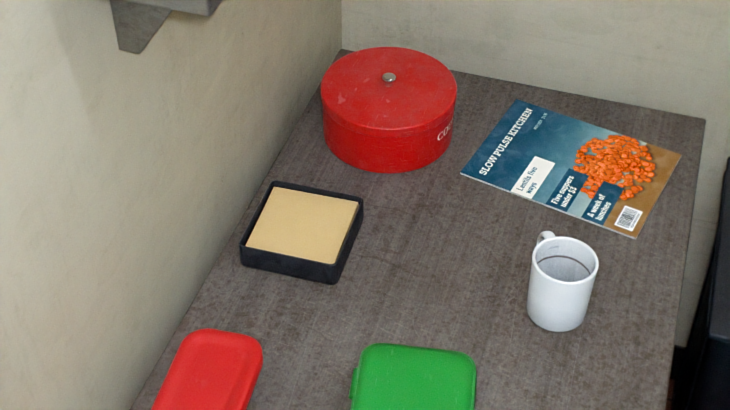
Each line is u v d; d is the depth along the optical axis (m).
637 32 1.684
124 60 1.108
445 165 1.555
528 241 1.442
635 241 1.443
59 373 1.120
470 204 1.495
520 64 1.795
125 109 1.134
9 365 1.017
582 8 1.687
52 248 1.048
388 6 1.801
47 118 0.986
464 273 1.399
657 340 1.318
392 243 1.439
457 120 1.631
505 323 1.337
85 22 1.015
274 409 1.241
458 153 1.575
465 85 1.696
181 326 1.332
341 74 1.569
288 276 1.394
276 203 1.446
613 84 1.763
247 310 1.351
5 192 0.945
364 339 1.318
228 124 1.436
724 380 1.569
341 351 1.304
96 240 1.135
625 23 1.681
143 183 1.218
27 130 0.958
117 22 1.056
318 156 1.569
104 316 1.195
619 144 1.585
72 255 1.091
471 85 1.696
